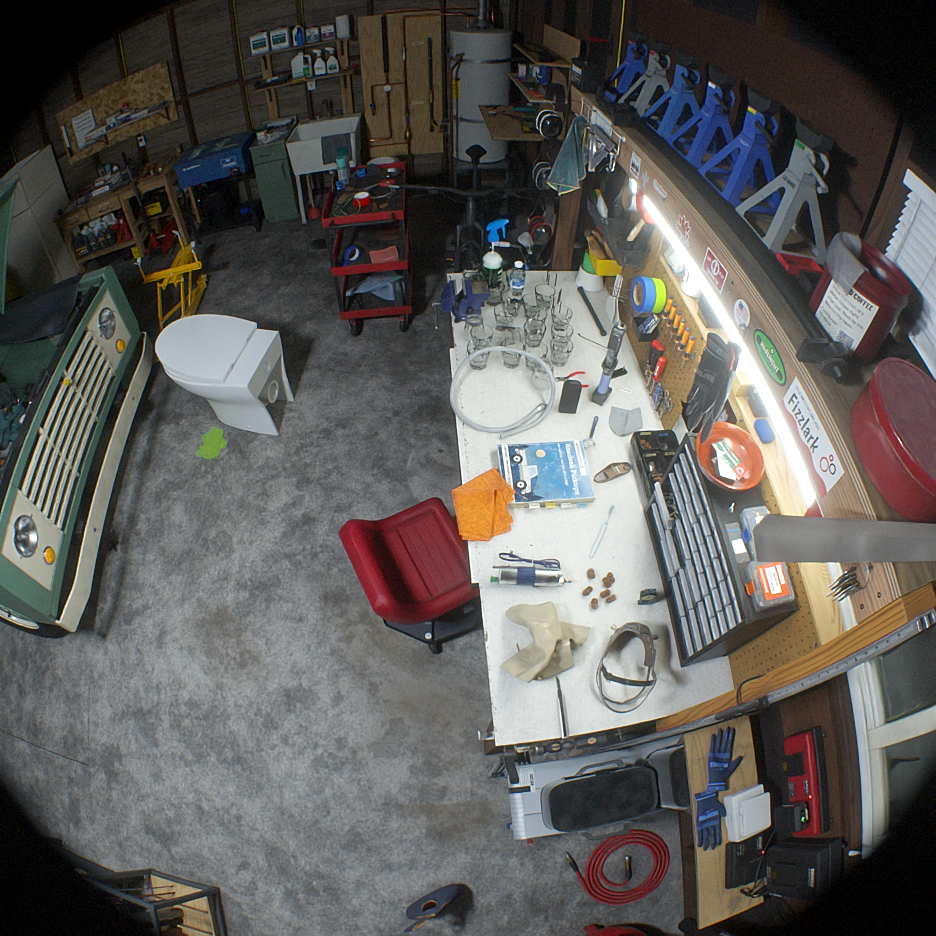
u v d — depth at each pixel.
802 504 1.062
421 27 3.120
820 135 0.603
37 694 1.867
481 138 3.669
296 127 3.710
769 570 0.988
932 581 0.454
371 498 2.628
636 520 1.545
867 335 0.607
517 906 1.517
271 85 3.244
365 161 4.361
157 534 2.486
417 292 3.539
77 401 1.953
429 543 2.016
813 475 0.653
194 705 1.991
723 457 1.126
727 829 1.095
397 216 2.577
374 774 1.878
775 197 0.903
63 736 1.765
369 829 1.730
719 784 1.162
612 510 1.549
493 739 1.347
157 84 3.002
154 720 1.919
